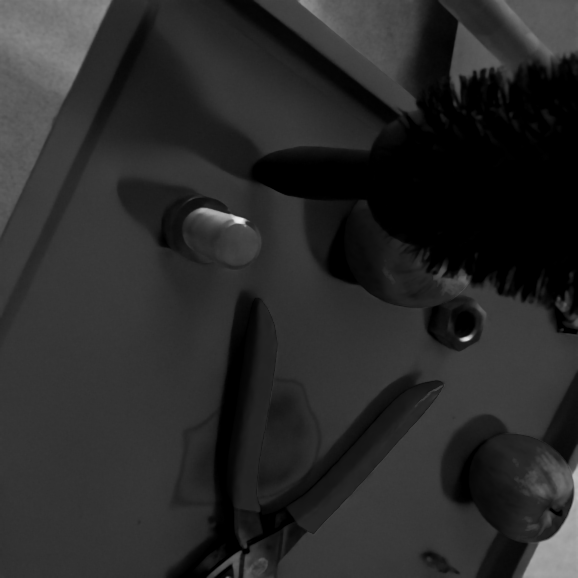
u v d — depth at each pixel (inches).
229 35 9.36
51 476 9.74
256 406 10.43
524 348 14.69
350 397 12.39
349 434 12.63
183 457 10.83
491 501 13.37
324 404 12.10
